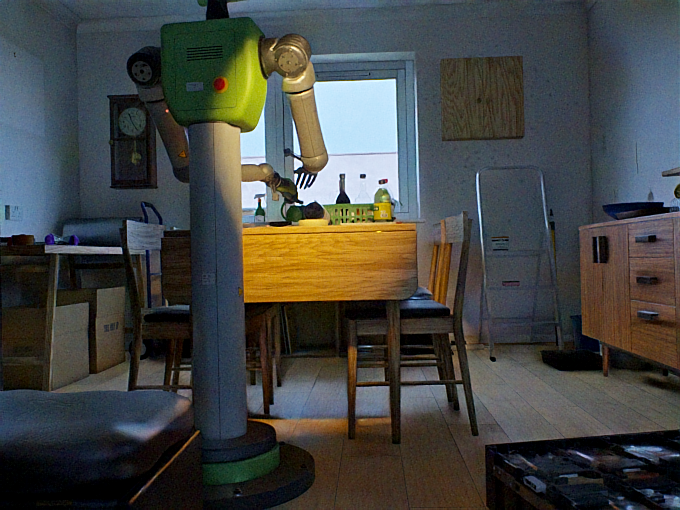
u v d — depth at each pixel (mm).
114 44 4729
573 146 4574
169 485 1105
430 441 2244
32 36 4116
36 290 4088
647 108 3632
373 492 1772
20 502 941
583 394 2925
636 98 3777
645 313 2594
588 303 3361
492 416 2570
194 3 4434
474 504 1670
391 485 1823
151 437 1026
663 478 1401
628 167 3917
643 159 3702
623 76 3959
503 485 1570
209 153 1826
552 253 4056
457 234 2550
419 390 3098
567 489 1348
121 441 965
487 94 4505
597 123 4425
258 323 2611
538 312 4575
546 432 2322
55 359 3338
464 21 4617
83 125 4734
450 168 4612
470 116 4509
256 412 2733
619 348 3107
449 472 1920
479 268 4596
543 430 2349
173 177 4700
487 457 1634
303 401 2921
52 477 928
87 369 3682
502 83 4501
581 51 4578
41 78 4217
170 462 1120
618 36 4021
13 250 3069
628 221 2806
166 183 4702
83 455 941
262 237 2149
